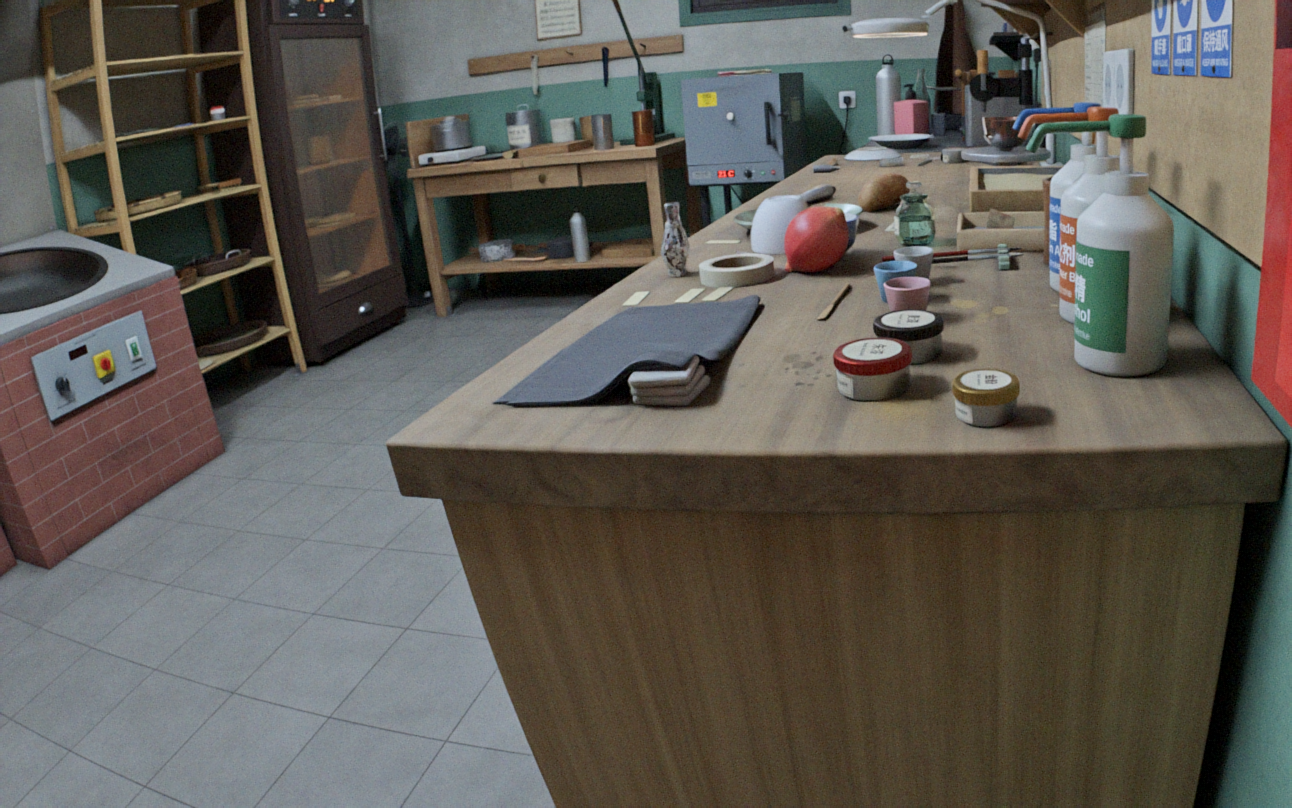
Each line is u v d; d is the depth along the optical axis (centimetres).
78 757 90.8
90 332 163.7
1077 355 60.4
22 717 93.1
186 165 260.9
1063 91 156.5
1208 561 51.7
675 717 56.1
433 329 358.5
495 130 406.0
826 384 58.0
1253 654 53.8
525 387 56.4
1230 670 59.0
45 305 151.5
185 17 246.4
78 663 113.6
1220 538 51.1
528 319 371.4
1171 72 68.6
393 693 129.2
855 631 53.2
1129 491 48.7
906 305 70.1
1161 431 49.6
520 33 389.7
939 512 49.1
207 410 214.4
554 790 59.5
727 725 56.3
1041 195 109.9
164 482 192.3
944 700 55.3
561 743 57.5
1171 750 57.3
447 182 357.6
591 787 59.1
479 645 146.2
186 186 261.8
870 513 49.2
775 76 338.3
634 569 51.7
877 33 155.6
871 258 96.0
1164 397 54.8
